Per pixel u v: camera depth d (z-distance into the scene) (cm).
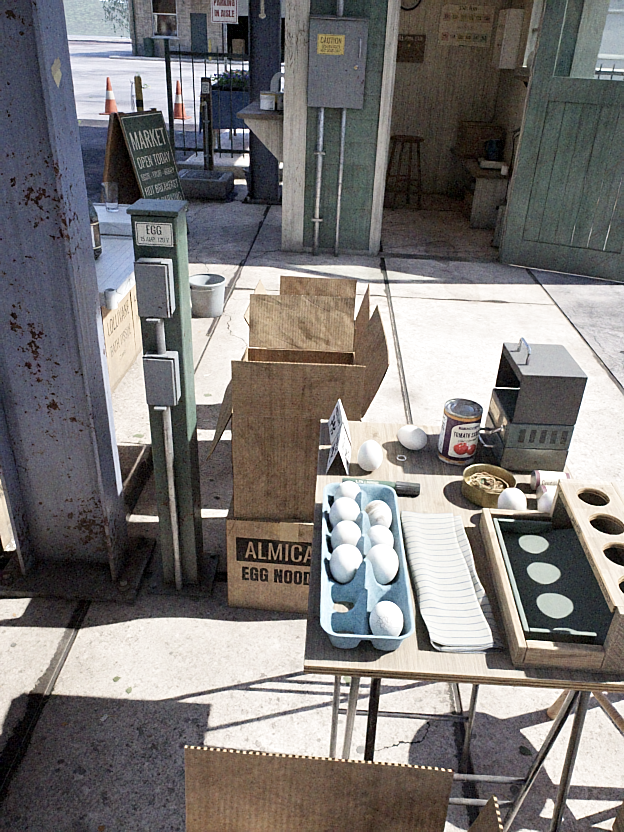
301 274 455.9
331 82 433.9
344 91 436.2
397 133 693.1
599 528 100.3
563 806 98.6
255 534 175.0
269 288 428.0
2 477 176.4
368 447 114.5
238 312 388.9
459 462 119.7
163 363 154.1
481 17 640.4
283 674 169.4
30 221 150.0
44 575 193.6
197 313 378.7
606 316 407.4
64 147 139.9
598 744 155.8
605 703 146.3
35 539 194.8
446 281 455.1
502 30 600.8
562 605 88.5
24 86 136.7
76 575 194.2
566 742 156.0
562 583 91.9
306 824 81.8
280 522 172.3
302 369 150.3
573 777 148.5
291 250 501.7
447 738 155.6
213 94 852.4
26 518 191.0
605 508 93.9
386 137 461.1
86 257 155.7
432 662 81.8
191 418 171.8
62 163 139.4
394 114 684.6
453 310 406.1
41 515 190.4
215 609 187.6
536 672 81.1
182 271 152.4
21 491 186.6
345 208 487.1
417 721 159.2
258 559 179.1
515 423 114.3
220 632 180.5
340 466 118.4
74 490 185.7
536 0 558.9
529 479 117.3
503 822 132.0
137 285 145.3
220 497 233.1
